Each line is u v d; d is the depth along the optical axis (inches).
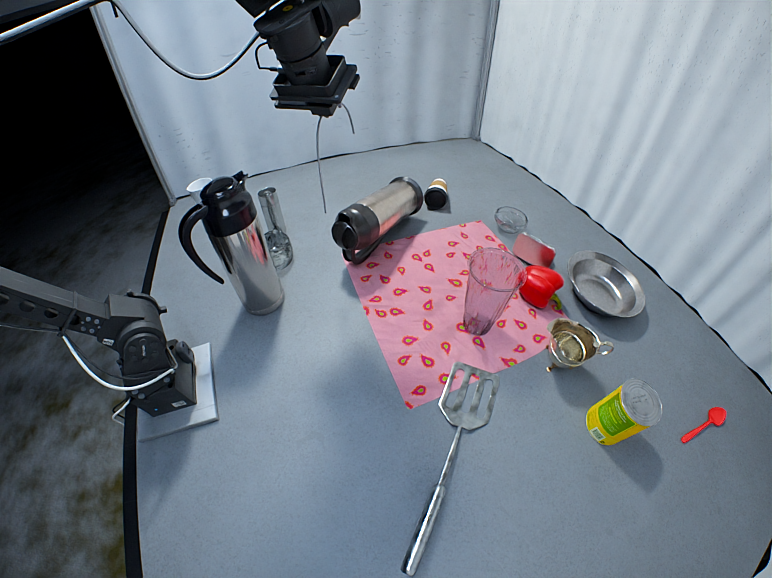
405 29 31.18
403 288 24.23
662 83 19.12
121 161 135.82
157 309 14.93
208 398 17.05
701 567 9.68
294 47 10.32
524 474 14.81
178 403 15.84
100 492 35.58
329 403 17.86
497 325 21.90
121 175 121.31
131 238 83.72
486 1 31.09
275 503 13.66
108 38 18.38
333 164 39.24
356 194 33.75
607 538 11.83
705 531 10.92
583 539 12.01
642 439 15.43
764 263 15.78
